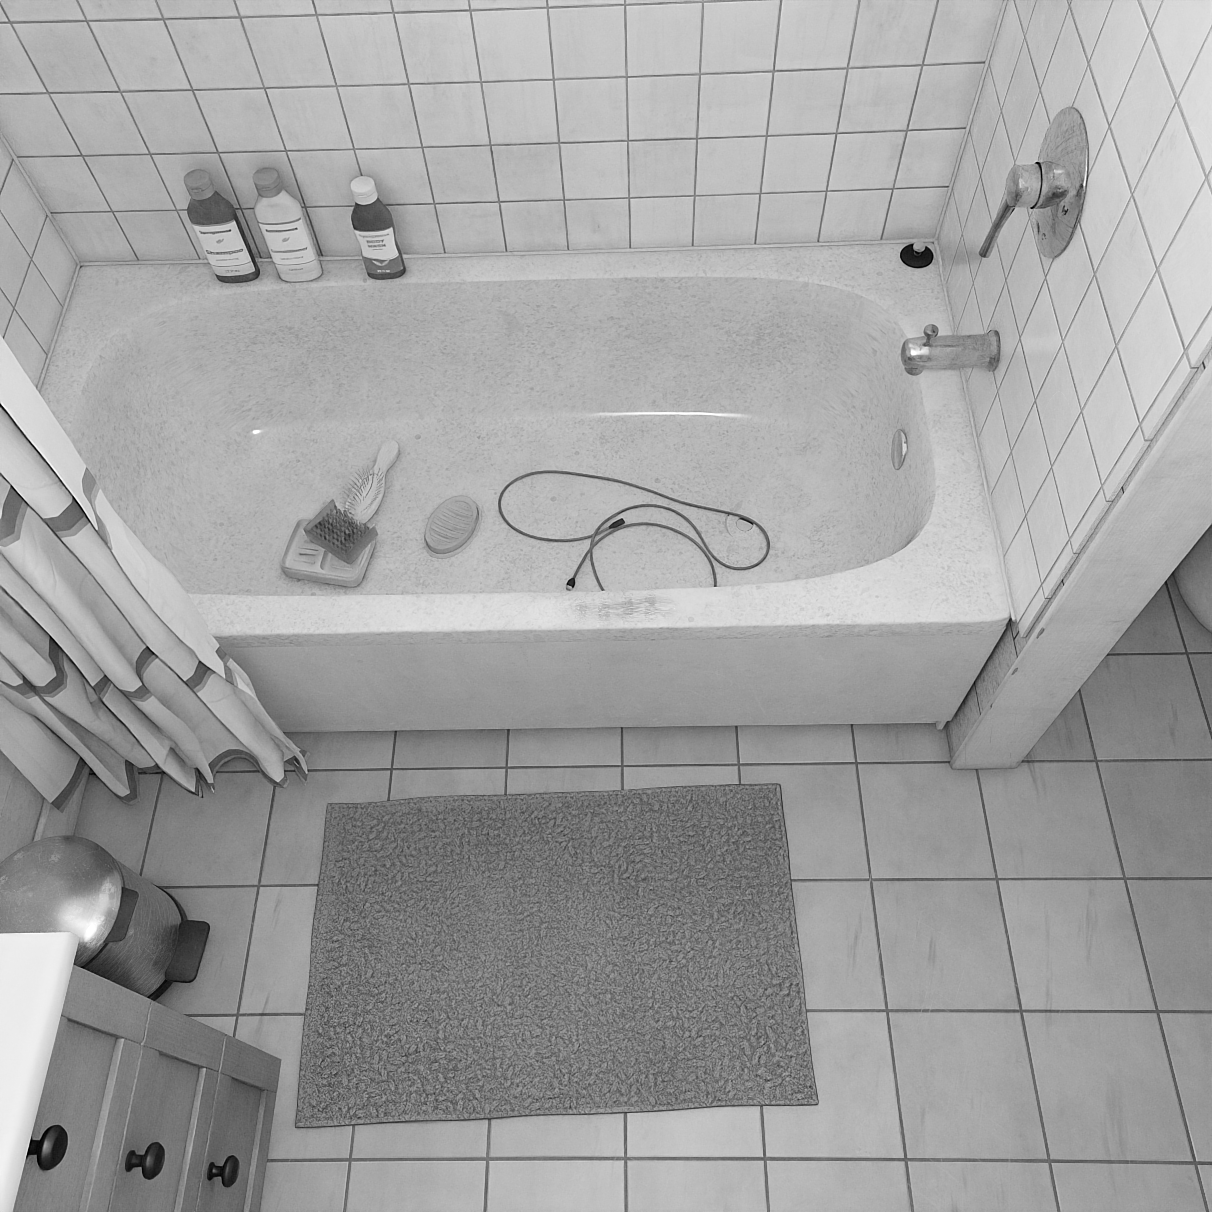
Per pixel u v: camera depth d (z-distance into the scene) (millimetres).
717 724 1934
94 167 1775
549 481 2062
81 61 1617
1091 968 1713
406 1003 1716
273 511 2048
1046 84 1390
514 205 1835
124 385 1907
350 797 1898
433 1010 1712
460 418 2129
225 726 1766
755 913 1764
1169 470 1139
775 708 1815
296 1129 1644
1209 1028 1665
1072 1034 1667
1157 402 1106
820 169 1773
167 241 1905
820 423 2042
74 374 1822
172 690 1615
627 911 1775
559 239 1897
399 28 1568
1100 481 1243
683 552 1972
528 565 1972
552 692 1762
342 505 2052
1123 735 1900
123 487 1884
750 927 1755
